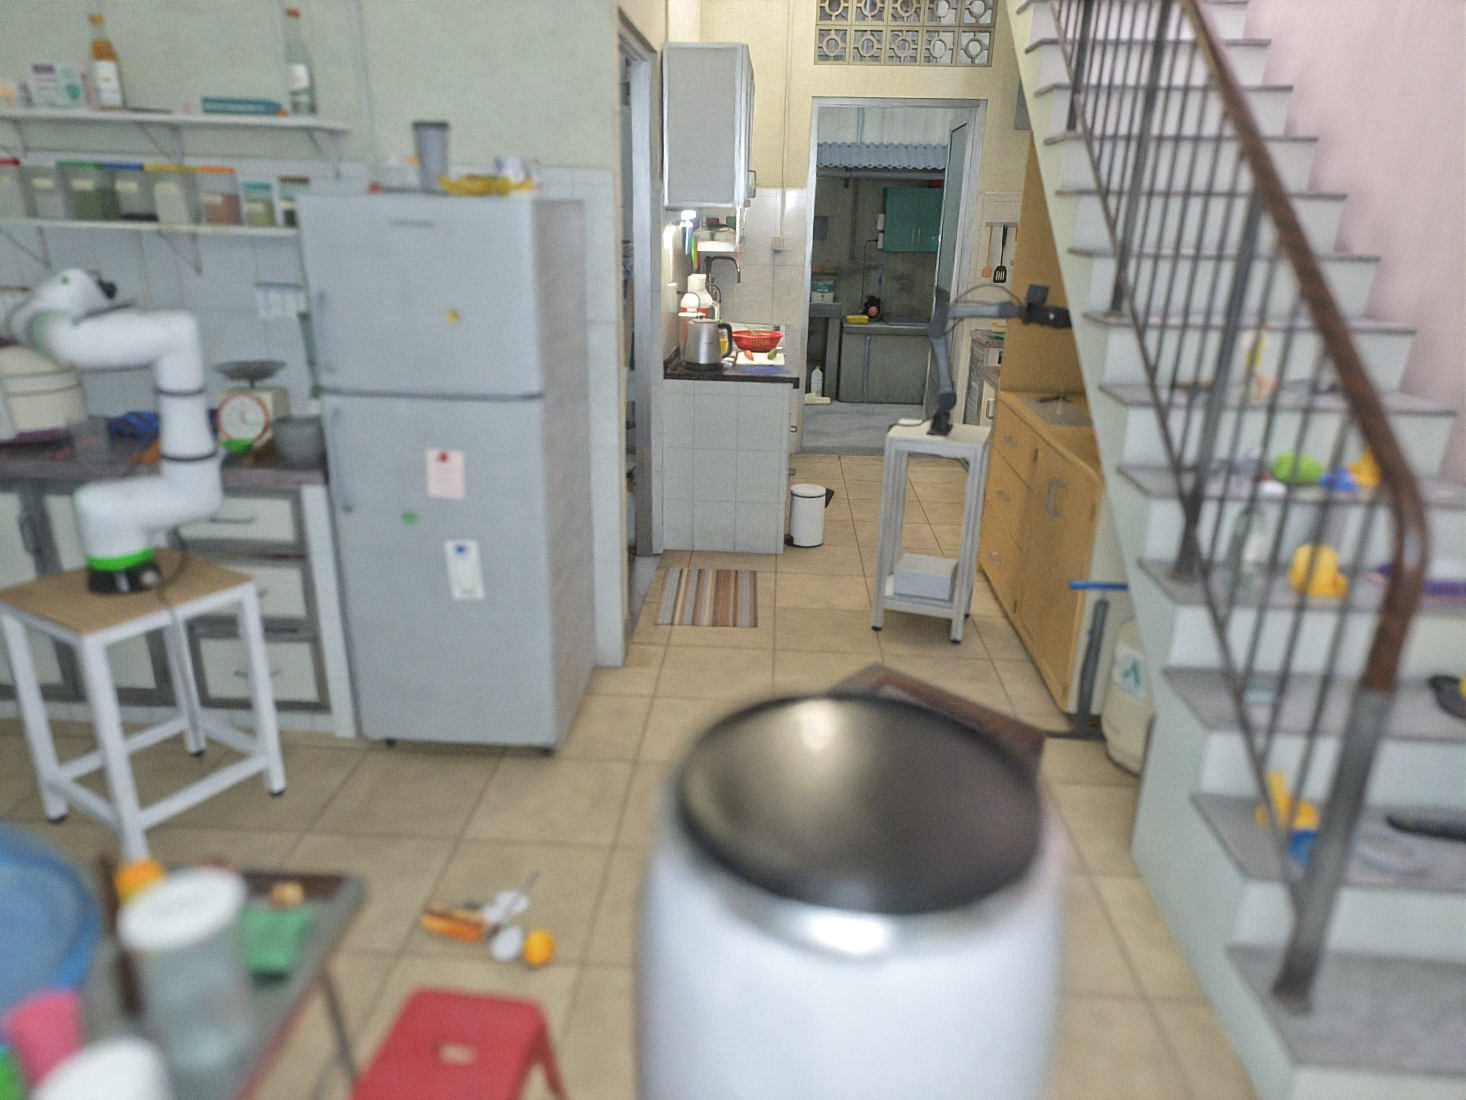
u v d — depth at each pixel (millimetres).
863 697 1269
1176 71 3694
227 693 2906
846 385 8064
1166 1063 1890
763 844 976
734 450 4398
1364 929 1914
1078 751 2957
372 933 2165
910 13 5525
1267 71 3736
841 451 6489
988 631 3778
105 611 2219
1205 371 2815
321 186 2915
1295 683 2237
